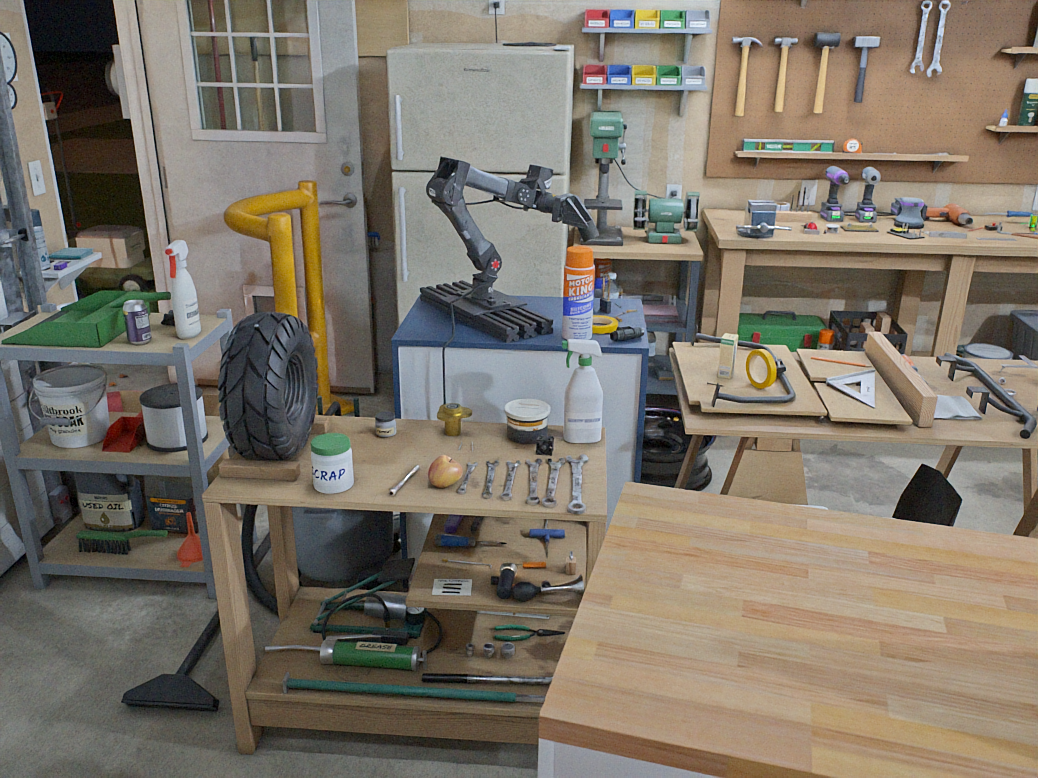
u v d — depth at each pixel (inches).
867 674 48.08
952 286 147.50
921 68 155.29
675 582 55.72
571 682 47.32
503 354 97.83
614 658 49.11
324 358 164.23
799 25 155.47
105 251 232.84
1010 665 48.84
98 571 114.65
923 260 147.79
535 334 98.70
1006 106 157.62
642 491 66.31
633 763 44.54
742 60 157.13
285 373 80.43
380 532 113.94
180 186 163.74
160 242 170.37
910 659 49.23
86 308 115.54
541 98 136.44
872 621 52.29
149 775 88.25
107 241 231.77
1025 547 59.72
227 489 80.52
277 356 79.39
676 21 151.55
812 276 172.52
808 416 96.23
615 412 99.32
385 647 90.67
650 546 59.47
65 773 88.40
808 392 99.18
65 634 108.04
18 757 90.24
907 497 116.32
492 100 137.13
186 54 154.45
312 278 158.05
